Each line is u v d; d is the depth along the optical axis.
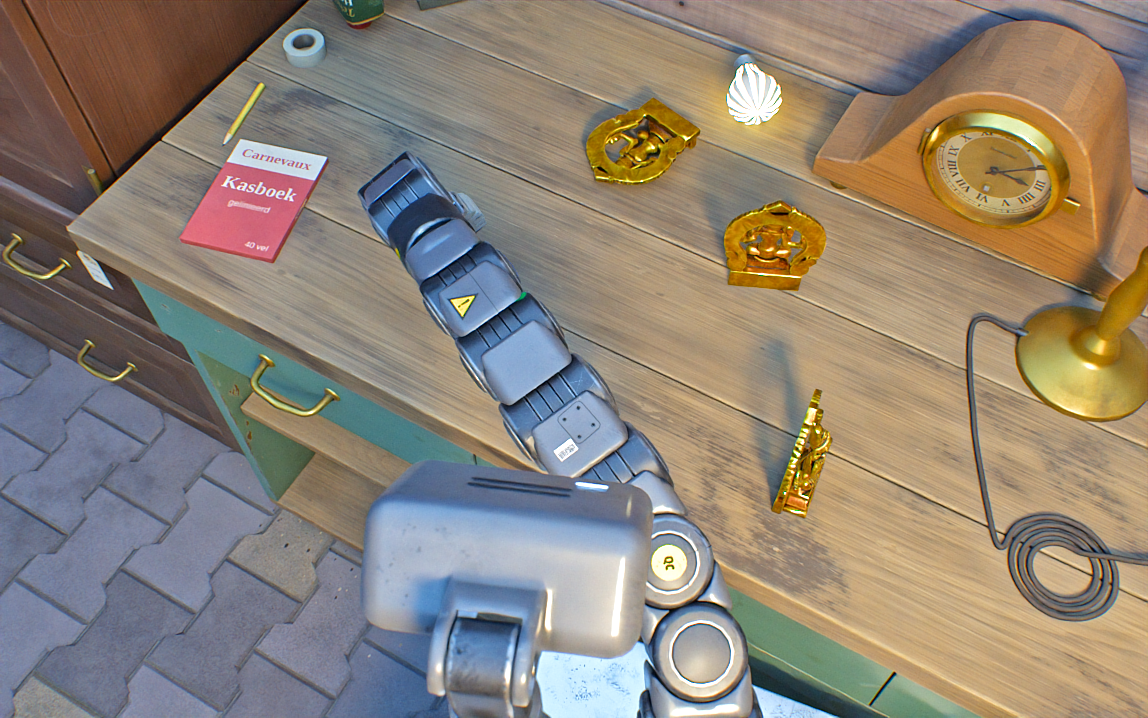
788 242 1.074
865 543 0.961
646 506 0.406
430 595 0.373
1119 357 1.030
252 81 1.284
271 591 1.798
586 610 0.369
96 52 1.140
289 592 1.802
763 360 1.066
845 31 1.209
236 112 1.256
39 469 1.925
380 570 0.374
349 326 1.091
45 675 1.727
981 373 1.057
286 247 1.147
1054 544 0.955
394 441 1.202
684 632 0.640
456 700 0.359
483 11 1.350
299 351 1.085
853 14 1.186
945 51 1.162
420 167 0.847
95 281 1.509
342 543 1.845
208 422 1.781
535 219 1.166
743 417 1.031
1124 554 0.954
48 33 1.077
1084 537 0.958
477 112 1.254
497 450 1.017
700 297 1.109
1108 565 0.949
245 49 1.345
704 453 1.011
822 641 1.017
